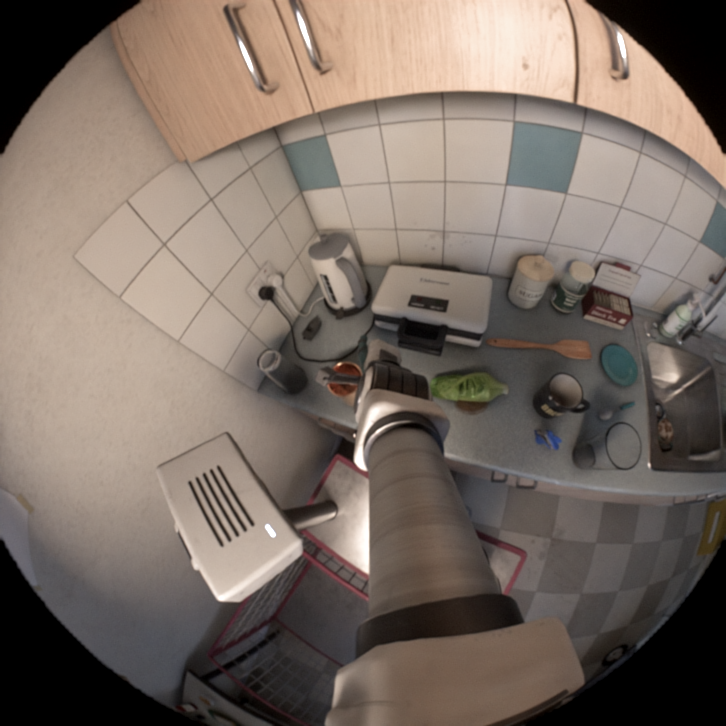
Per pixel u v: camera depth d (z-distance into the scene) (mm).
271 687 613
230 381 605
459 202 557
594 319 545
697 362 386
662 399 496
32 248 154
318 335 754
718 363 319
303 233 751
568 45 74
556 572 773
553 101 268
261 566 148
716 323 333
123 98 183
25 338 169
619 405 427
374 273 845
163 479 181
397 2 98
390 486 110
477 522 1040
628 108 89
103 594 210
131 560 323
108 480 312
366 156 532
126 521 336
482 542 409
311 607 620
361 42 147
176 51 143
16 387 152
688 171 162
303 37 131
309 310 816
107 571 251
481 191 509
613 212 382
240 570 141
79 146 162
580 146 314
